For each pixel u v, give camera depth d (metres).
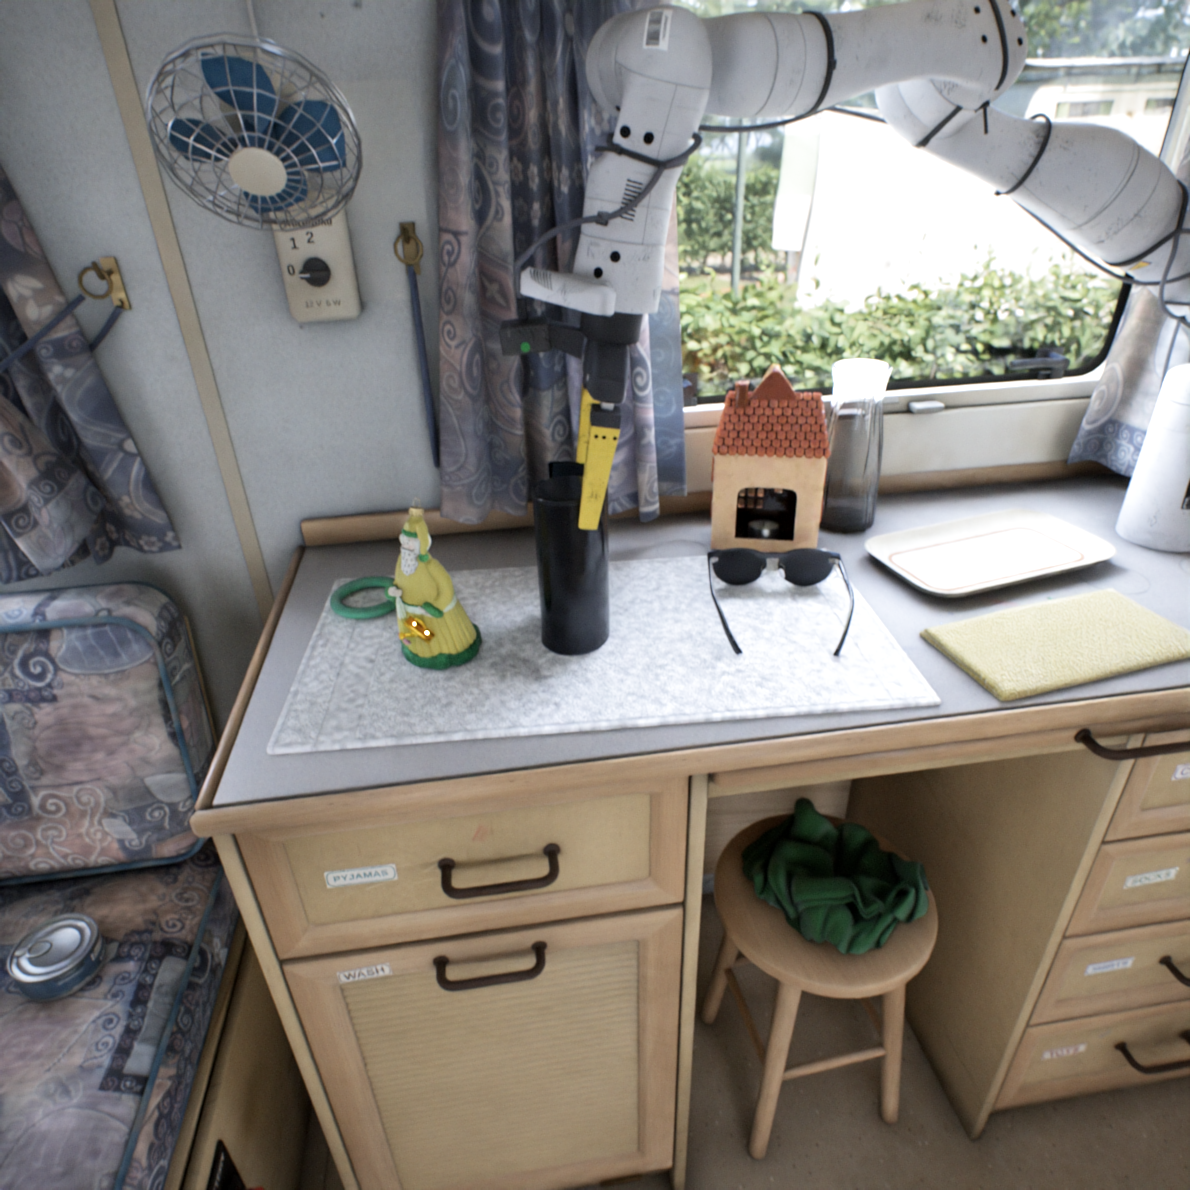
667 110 0.574
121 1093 0.780
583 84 0.748
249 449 0.979
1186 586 0.879
